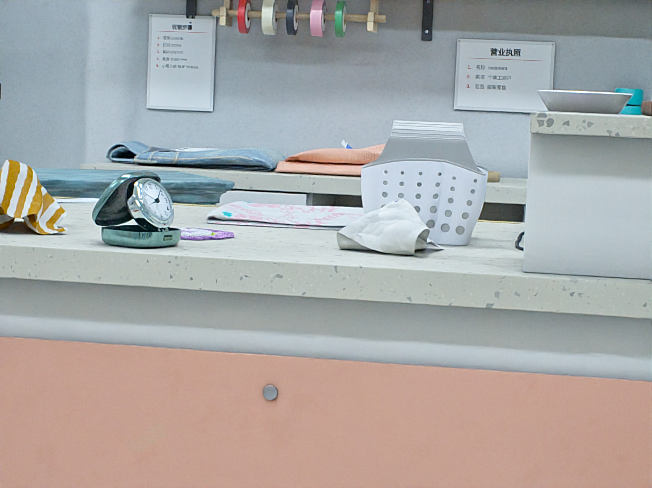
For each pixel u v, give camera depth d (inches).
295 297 66.49
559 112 62.96
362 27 144.04
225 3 141.35
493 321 65.30
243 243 71.78
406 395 65.71
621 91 137.86
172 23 146.45
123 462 67.87
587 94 65.12
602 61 141.03
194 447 67.32
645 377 64.56
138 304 67.57
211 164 135.42
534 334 65.09
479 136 143.32
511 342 65.27
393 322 65.95
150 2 146.85
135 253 65.88
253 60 145.86
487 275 63.71
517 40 142.01
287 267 64.94
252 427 66.85
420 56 143.47
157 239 67.57
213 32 145.95
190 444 67.34
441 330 65.67
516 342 65.24
